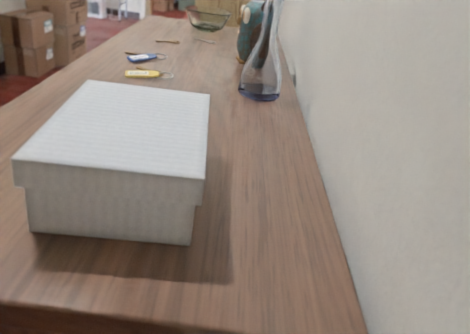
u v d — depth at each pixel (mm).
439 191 218
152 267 273
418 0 279
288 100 626
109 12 5312
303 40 754
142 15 5324
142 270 269
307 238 325
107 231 288
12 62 2823
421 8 272
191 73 680
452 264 197
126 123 324
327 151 464
